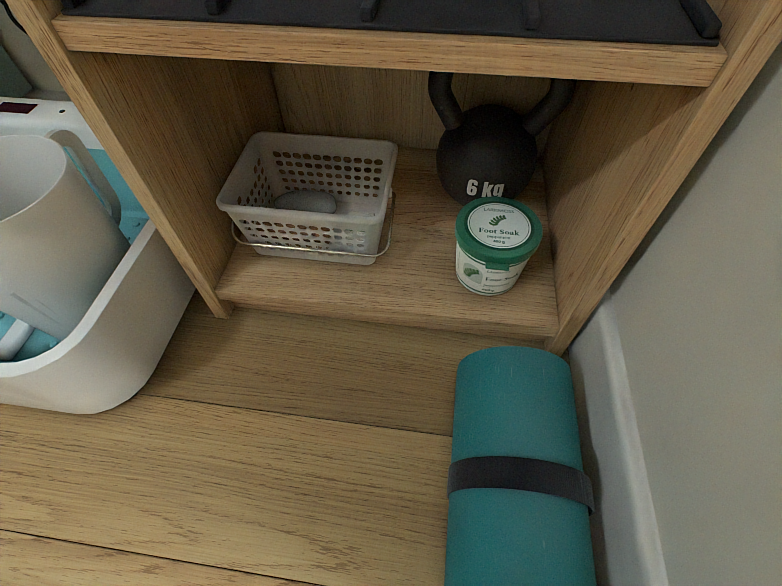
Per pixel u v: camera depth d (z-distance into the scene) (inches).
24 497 16.74
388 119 24.61
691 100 10.14
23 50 25.41
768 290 9.33
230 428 18.23
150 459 17.52
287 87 23.87
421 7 10.24
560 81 17.51
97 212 16.15
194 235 17.61
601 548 14.68
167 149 15.31
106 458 17.57
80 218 15.19
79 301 16.56
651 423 13.39
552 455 13.19
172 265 19.41
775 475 8.64
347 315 21.04
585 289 15.73
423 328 21.02
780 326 8.91
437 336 20.74
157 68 14.34
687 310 12.16
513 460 12.95
